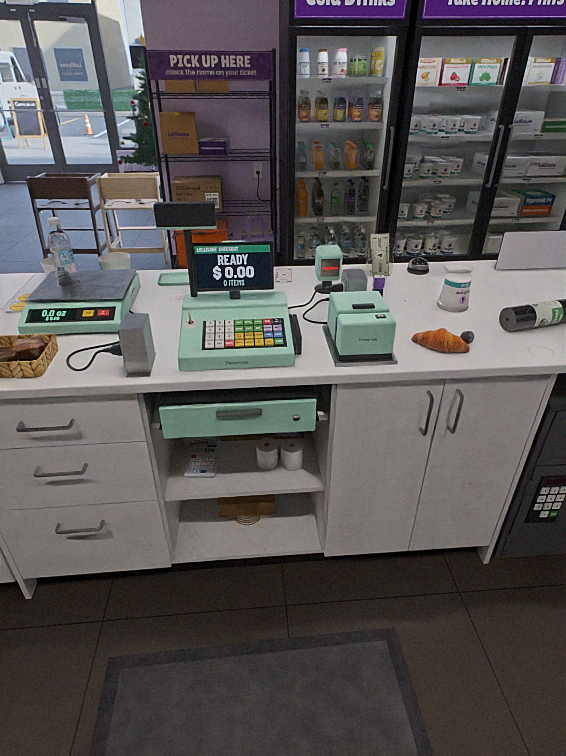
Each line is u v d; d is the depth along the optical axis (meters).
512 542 1.718
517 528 1.677
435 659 1.468
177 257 4.050
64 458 1.320
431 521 1.597
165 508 1.498
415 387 1.292
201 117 3.609
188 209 1.258
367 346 1.240
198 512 1.796
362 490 1.490
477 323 1.468
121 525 1.482
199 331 1.285
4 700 1.376
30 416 1.236
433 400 1.276
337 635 1.523
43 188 4.109
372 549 1.651
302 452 1.573
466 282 1.494
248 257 1.345
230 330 1.282
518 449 1.450
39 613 1.590
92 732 1.309
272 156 3.408
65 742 1.291
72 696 1.383
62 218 5.757
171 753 1.257
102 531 1.489
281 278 1.780
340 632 1.535
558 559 1.767
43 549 1.509
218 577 1.699
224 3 3.262
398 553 1.772
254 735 1.290
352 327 1.206
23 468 1.327
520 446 1.444
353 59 3.098
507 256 1.820
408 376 1.243
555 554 1.785
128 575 1.707
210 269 1.345
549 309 1.403
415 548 1.668
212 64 3.083
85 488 1.387
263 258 1.349
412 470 1.461
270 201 3.926
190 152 3.466
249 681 1.401
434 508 1.563
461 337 1.346
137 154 6.737
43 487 1.371
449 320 1.485
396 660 1.455
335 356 1.275
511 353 1.313
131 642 1.509
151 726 1.308
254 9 3.293
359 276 1.445
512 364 1.264
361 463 1.427
